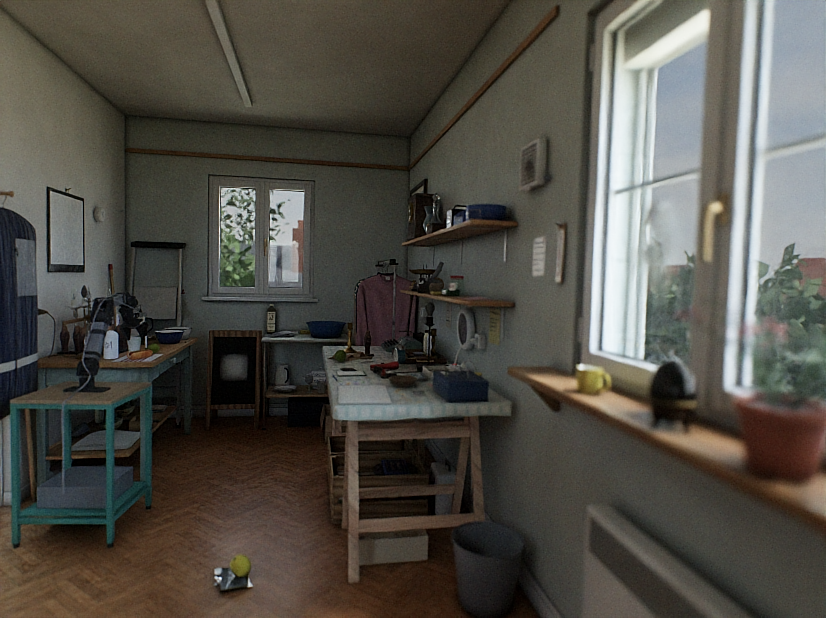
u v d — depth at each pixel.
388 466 2.916
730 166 1.143
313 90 3.642
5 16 2.637
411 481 2.745
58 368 2.921
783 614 0.986
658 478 1.343
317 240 4.696
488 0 2.407
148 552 2.367
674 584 1.141
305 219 4.677
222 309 4.576
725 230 1.154
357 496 2.265
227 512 2.782
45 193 3.062
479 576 1.939
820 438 0.837
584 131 1.756
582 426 1.718
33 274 2.690
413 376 2.682
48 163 3.091
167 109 4.157
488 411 2.220
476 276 2.837
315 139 4.643
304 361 4.734
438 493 2.657
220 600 2.035
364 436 2.335
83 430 3.288
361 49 2.962
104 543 2.435
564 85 1.878
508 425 2.352
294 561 2.324
